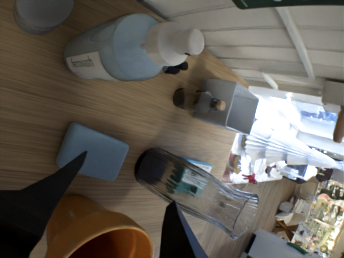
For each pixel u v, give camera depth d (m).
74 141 0.267
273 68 0.462
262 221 4.284
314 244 5.416
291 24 0.238
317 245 5.361
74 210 0.252
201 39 0.132
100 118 0.313
